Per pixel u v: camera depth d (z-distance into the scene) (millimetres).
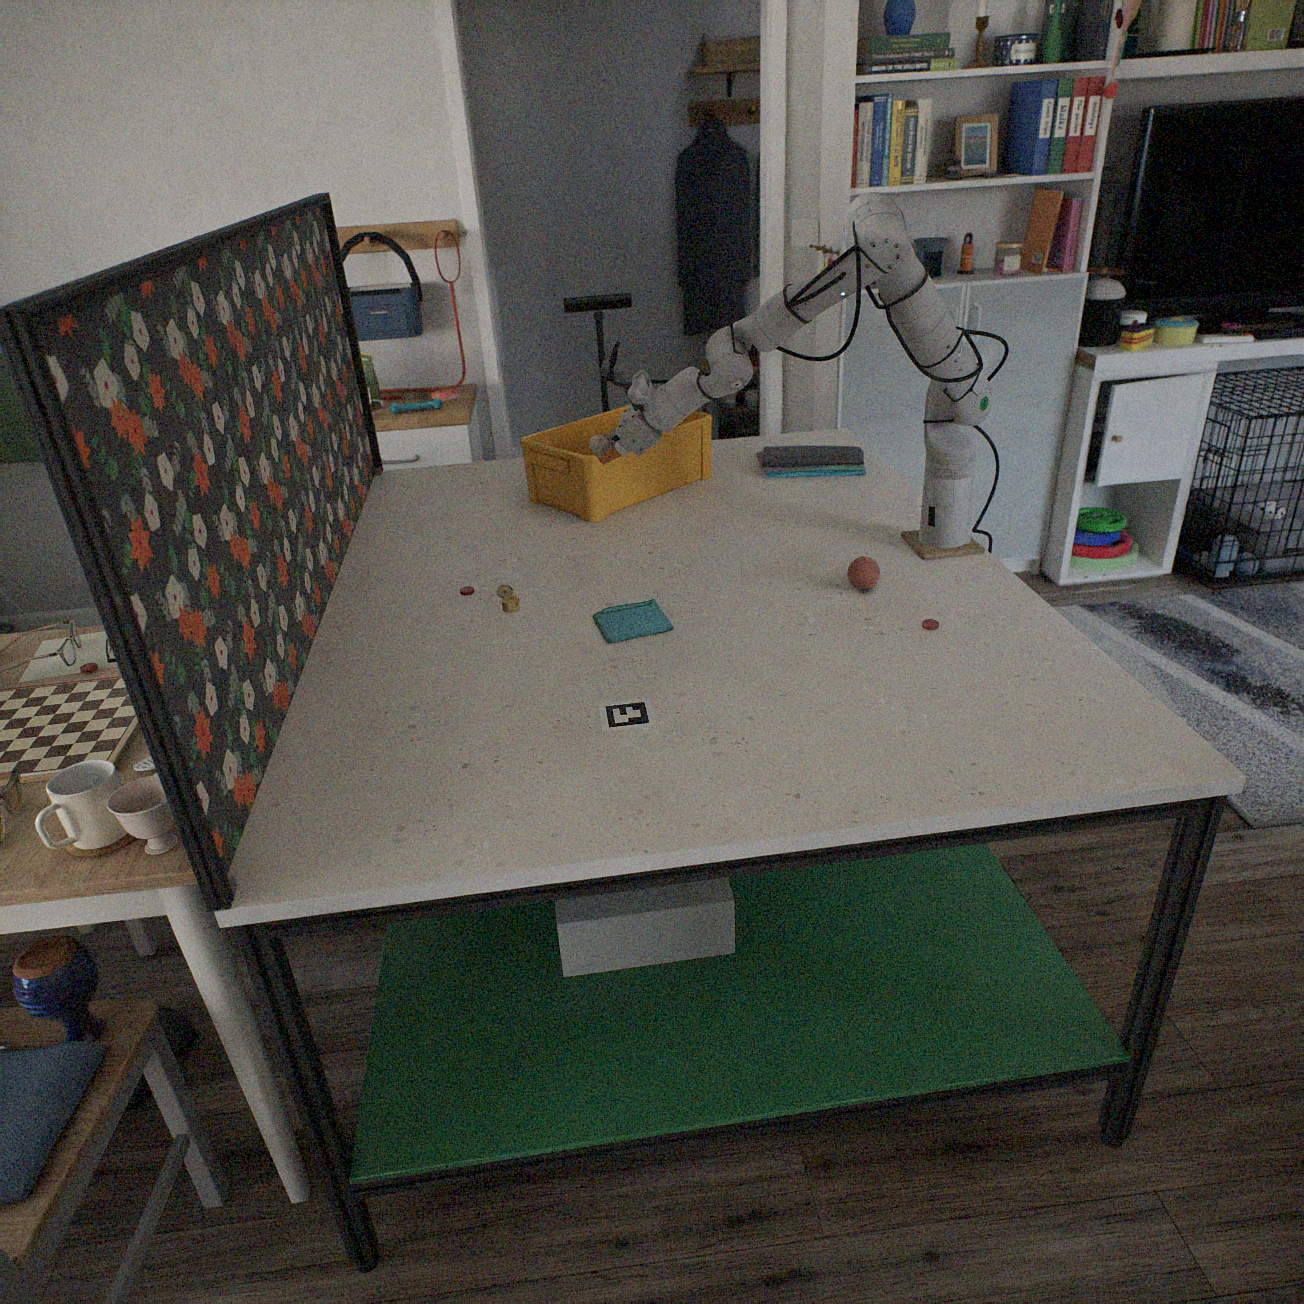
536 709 1499
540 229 4594
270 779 1372
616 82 4343
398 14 2821
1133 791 1249
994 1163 1627
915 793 1267
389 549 2109
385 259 3124
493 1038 1622
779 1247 1526
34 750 1509
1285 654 2993
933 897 1855
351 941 2153
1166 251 3189
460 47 2876
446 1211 1605
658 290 4782
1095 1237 1515
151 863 1273
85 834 1278
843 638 1647
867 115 2854
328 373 2134
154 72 2825
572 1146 1449
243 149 2939
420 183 3032
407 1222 1593
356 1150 1457
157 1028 1455
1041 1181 1597
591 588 1878
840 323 3085
